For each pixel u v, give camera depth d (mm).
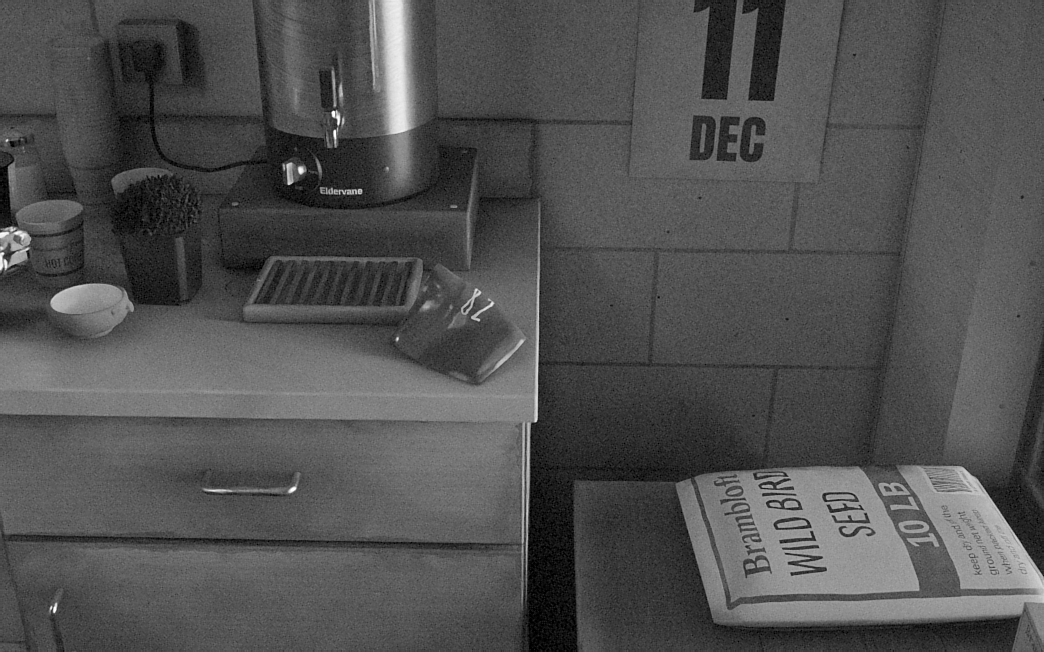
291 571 1419
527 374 1315
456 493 1363
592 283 1861
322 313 1411
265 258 1546
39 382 1293
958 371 1567
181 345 1370
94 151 1658
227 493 1324
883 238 1817
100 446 1344
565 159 1770
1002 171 1439
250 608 1446
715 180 1780
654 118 1735
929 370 1684
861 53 1689
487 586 1423
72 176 1692
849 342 1899
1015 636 1377
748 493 1479
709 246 1829
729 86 1711
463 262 1544
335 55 1423
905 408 1792
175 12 1682
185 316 1435
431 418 1289
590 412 1967
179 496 1373
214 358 1343
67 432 1336
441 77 1717
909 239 1784
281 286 1462
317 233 1529
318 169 1487
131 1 1676
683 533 1545
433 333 1342
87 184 1684
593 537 1537
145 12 1682
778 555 1368
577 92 1723
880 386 1926
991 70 1464
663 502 1605
